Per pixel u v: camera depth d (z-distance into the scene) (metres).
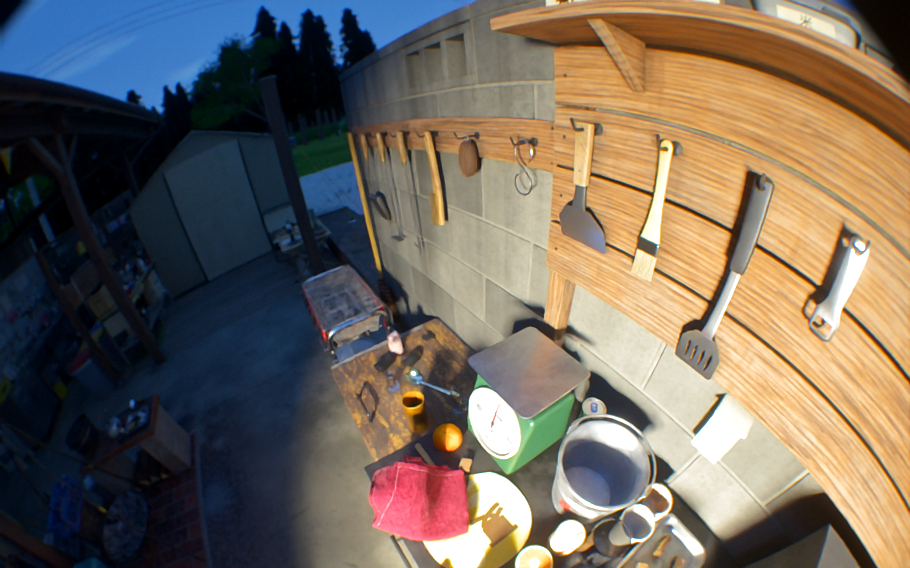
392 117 0.988
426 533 0.586
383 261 1.888
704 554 0.432
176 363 2.439
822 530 0.170
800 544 0.207
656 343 0.527
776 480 0.319
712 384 0.432
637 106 0.282
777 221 0.194
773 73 0.095
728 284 0.272
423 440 0.785
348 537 1.323
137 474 1.447
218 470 1.605
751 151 0.211
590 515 0.511
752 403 0.307
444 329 1.398
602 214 0.442
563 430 0.709
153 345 2.320
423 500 0.590
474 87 0.600
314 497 1.481
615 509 0.446
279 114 1.872
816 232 0.148
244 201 3.338
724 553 0.432
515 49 0.434
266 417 1.891
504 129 0.580
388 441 1.014
